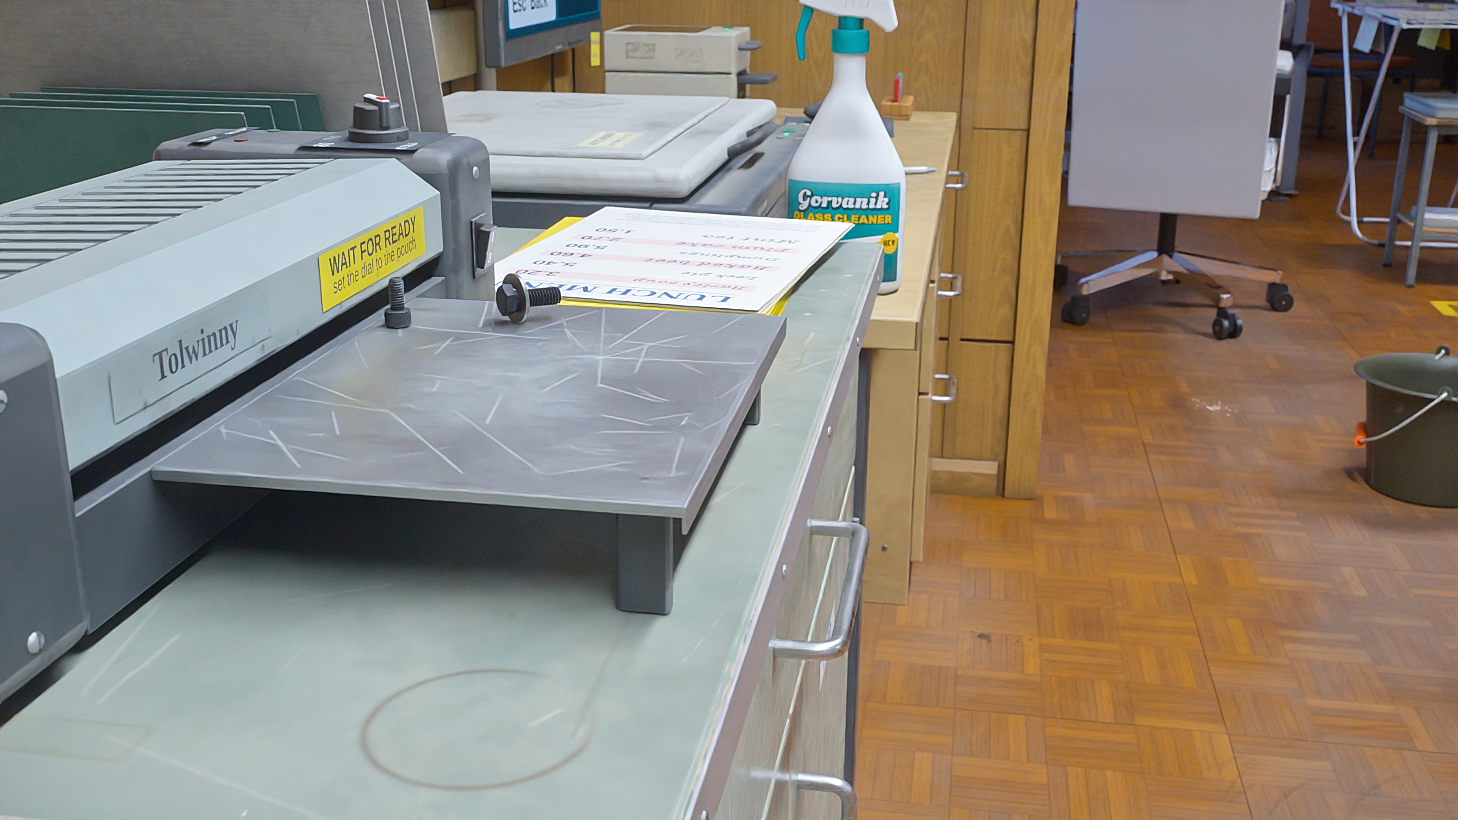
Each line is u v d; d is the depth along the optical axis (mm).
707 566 584
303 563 585
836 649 738
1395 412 2824
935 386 2663
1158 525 2753
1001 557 2609
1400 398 2803
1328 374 3689
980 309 2787
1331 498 2888
